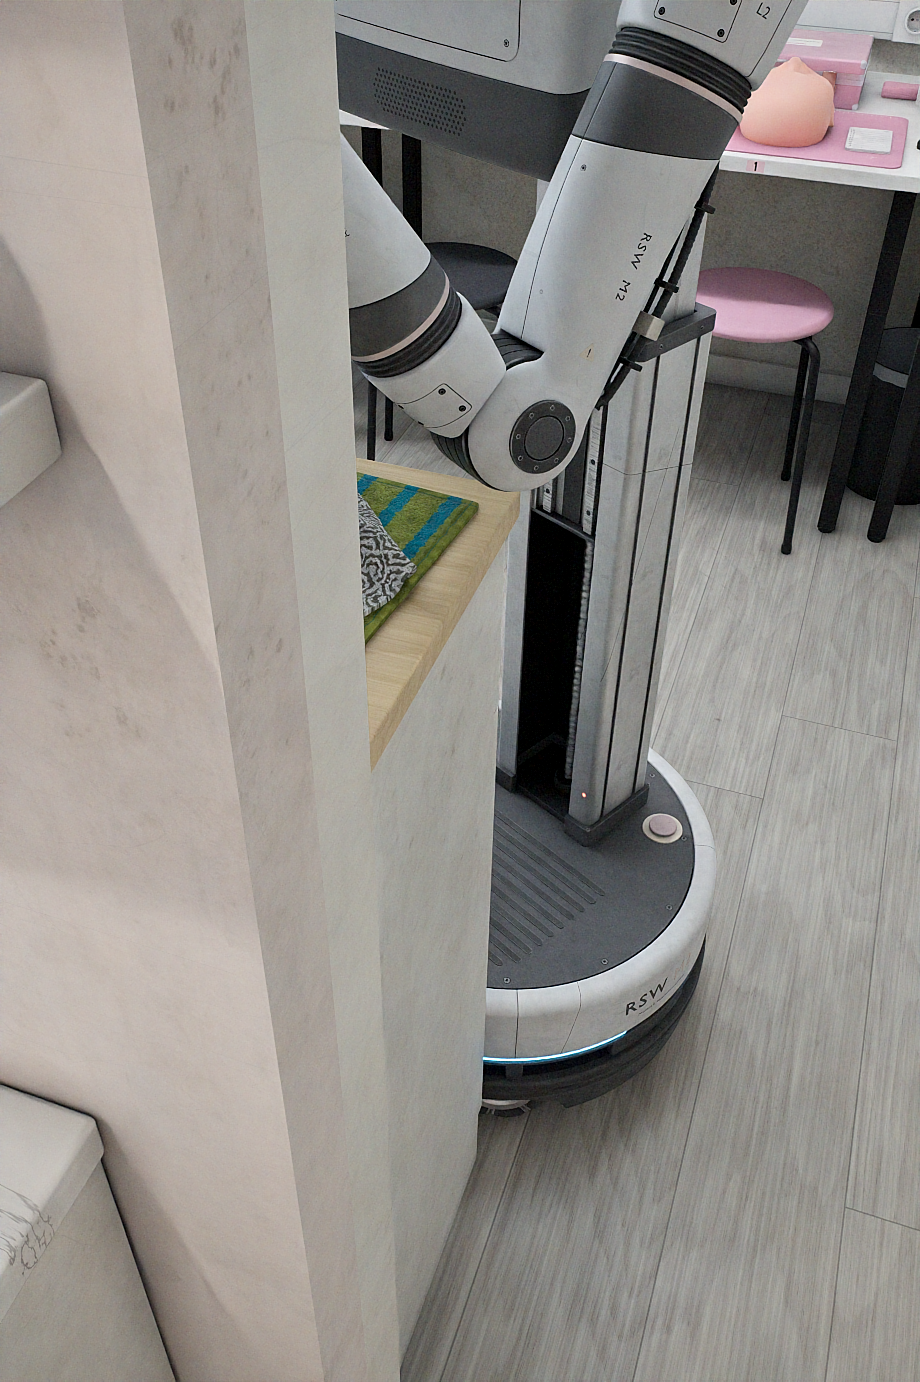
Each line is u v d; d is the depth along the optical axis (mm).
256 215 312
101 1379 637
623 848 1539
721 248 2871
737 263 2880
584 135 751
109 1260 614
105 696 375
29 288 292
